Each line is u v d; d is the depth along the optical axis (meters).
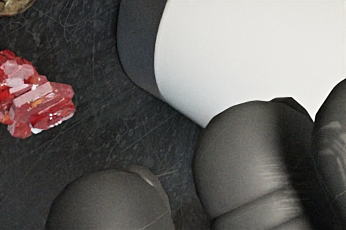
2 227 0.278
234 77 0.253
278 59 0.245
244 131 0.110
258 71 0.248
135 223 0.118
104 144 0.303
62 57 0.263
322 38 0.241
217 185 0.110
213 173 0.110
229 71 0.254
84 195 0.118
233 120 0.111
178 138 0.344
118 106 0.299
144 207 0.120
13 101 0.239
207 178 0.111
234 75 0.253
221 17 0.254
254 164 0.108
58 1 0.249
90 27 0.267
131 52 0.277
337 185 0.092
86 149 0.296
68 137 0.284
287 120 0.112
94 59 0.276
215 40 0.255
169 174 0.352
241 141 0.109
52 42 0.256
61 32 0.257
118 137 0.308
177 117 0.336
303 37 0.243
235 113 0.113
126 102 0.302
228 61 0.253
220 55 0.255
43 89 0.240
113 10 0.272
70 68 0.268
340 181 0.092
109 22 0.273
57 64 0.262
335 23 0.241
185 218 0.383
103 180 0.120
